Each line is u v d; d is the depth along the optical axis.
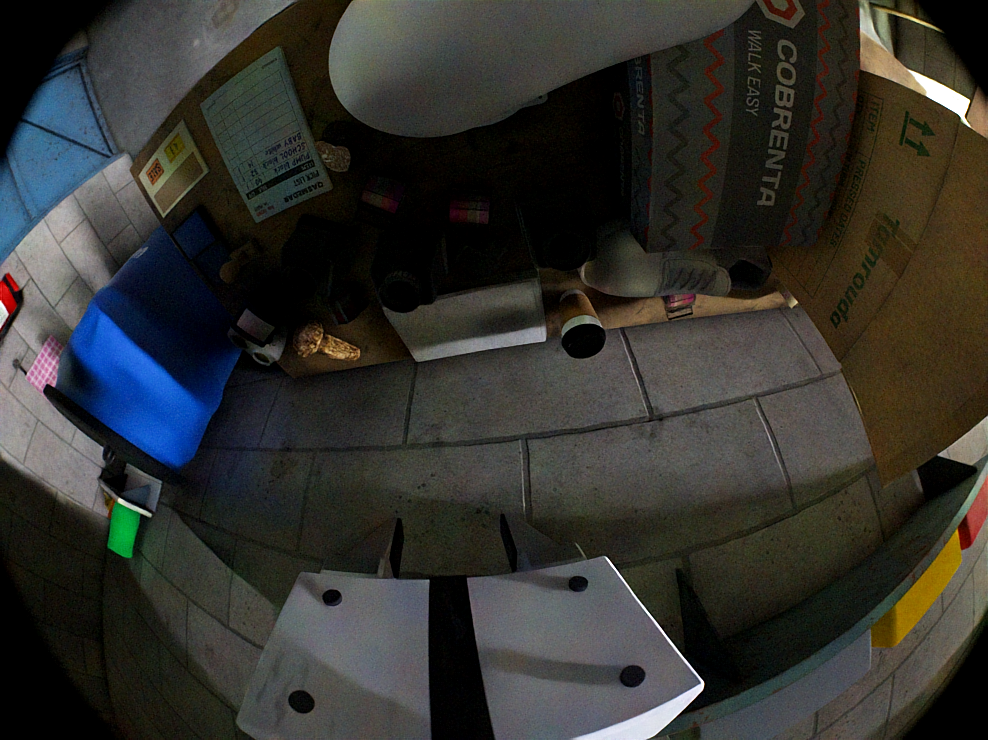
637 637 0.053
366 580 0.073
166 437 0.350
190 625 0.253
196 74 0.394
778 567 0.250
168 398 0.360
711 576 0.279
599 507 0.375
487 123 0.220
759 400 0.408
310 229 0.327
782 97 0.123
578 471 0.413
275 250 0.369
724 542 0.301
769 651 0.133
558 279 0.460
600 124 0.273
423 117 0.076
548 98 0.251
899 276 0.131
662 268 0.341
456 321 0.493
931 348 0.094
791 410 0.379
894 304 0.144
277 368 0.687
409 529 0.397
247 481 0.483
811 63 0.083
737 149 0.176
